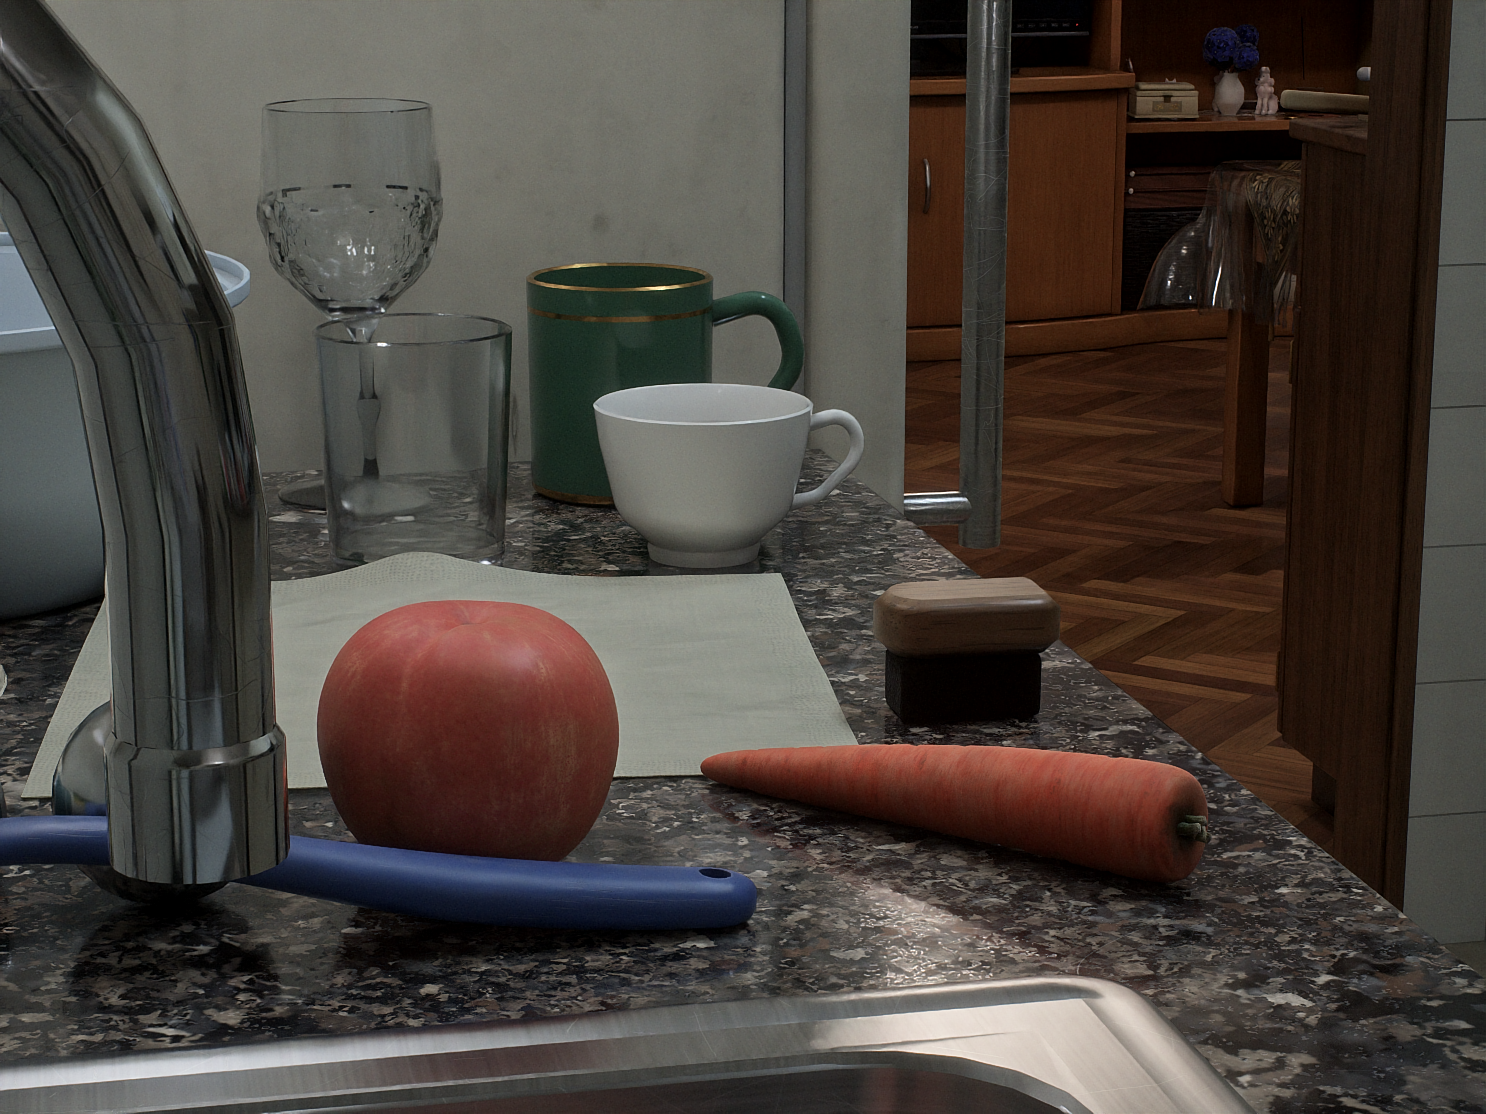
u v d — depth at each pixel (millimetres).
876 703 1016
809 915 817
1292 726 3787
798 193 1472
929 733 982
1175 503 5514
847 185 1464
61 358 1072
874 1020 738
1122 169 7120
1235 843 876
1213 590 4879
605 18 1420
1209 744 4053
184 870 421
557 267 1349
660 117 1436
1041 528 5313
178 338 405
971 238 1524
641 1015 737
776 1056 717
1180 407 6440
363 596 1149
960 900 828
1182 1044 720
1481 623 3243
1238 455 5455
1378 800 3272
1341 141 3525
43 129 395
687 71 1434
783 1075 715
